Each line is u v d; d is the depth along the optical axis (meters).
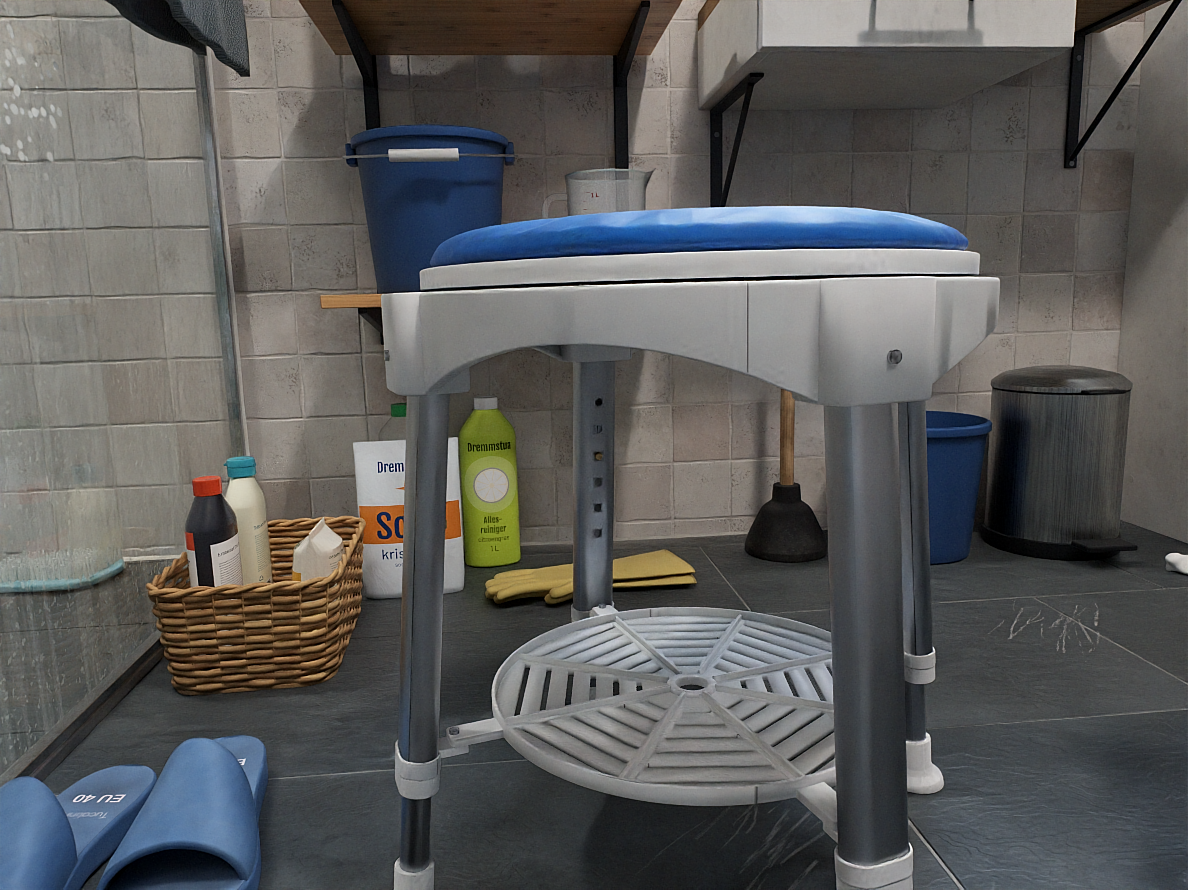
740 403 1.518
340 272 1.412
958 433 1.290
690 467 1.527
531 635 1.107
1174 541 1.440
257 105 1.357
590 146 1.418
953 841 0.670
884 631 0.442
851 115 1.453
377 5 1.125
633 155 1.428
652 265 0.423
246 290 1.402
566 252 0.447
